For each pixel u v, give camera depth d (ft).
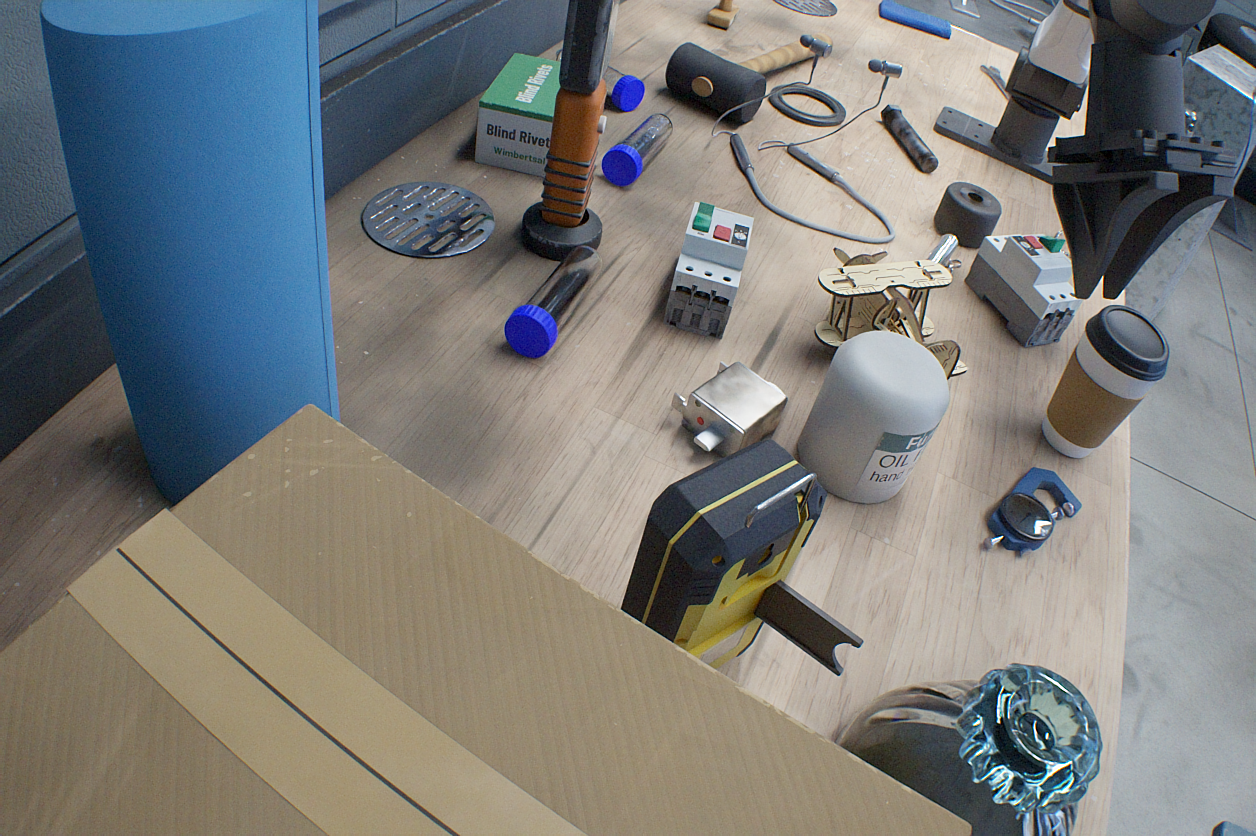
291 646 0.930
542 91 2.467
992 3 4.752
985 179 3.013
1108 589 1.778
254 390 1.362
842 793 0.912
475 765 0.875
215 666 0.896
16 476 1.532
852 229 2.593
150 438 1.434
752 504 1.191
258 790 0.815
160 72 0.952
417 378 1.886
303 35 1.085
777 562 1.290
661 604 1.252
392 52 2.302
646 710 0.950
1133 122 1.514
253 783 0.819
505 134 2.435
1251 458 7.013
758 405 1.853
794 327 2.214
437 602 1.002
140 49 0.924
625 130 2.785
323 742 0.863
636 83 2.817
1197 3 1.248
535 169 2.497
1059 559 1.817
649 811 0.871
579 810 0.861
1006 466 1.992
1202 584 5.856
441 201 2.354
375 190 2.346
